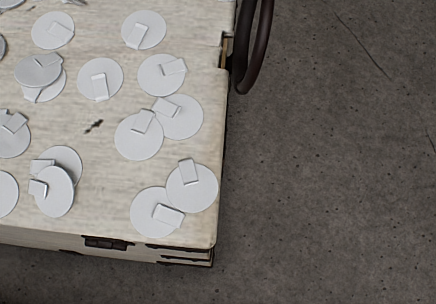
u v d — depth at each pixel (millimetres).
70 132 462
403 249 810
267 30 382
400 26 941
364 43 927
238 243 814
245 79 414
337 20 942
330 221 825
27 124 464
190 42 491
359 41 929
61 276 794
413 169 853
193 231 435
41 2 506
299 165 854
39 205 437
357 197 837
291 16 944
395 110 886
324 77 905
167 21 498
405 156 860
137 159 449
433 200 836
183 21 498
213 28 496
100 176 450
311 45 925
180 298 786
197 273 798
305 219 826
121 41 491
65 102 472
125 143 455
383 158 858
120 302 783
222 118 468
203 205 436
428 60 919
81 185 447
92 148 458
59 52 488
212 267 802
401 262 804
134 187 447
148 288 791
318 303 784
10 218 437
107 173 451
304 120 879
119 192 445
